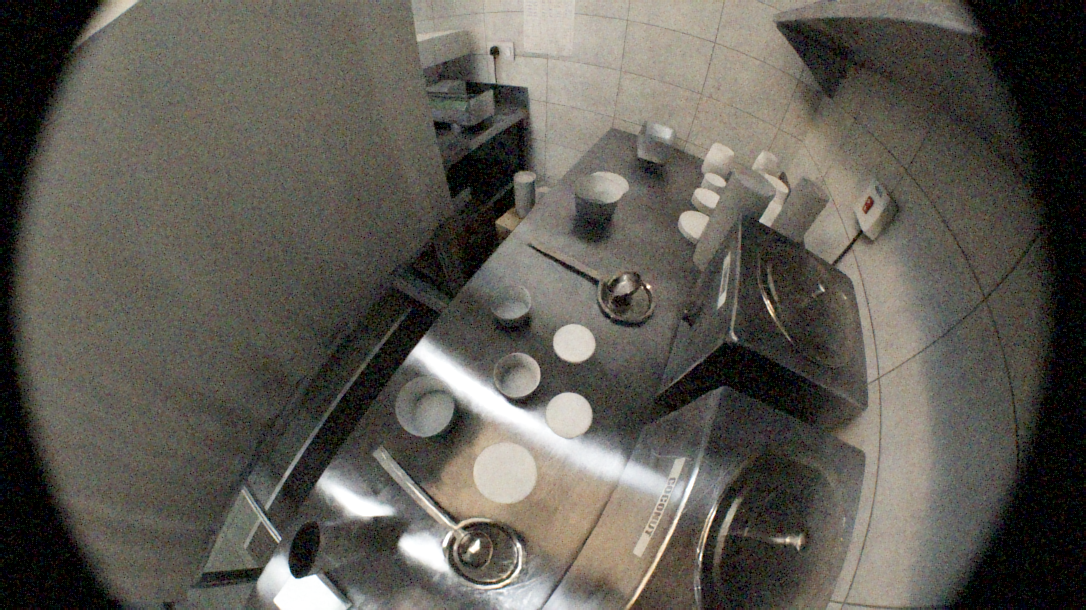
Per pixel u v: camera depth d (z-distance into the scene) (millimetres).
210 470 278
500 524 342
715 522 160
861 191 330
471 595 280
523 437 429
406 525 339
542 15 774
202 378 270
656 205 745
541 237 667
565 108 1074
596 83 924
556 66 936
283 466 1015
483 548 320
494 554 322
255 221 306
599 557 248
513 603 275
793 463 174
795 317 260
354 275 538
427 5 866
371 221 534
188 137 157
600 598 173
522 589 290
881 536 84
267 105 238
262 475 960
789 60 483
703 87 733
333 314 528
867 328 266
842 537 115
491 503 369
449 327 538
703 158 934
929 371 120
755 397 307
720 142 848
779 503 156
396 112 453
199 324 256
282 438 1099
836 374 224
